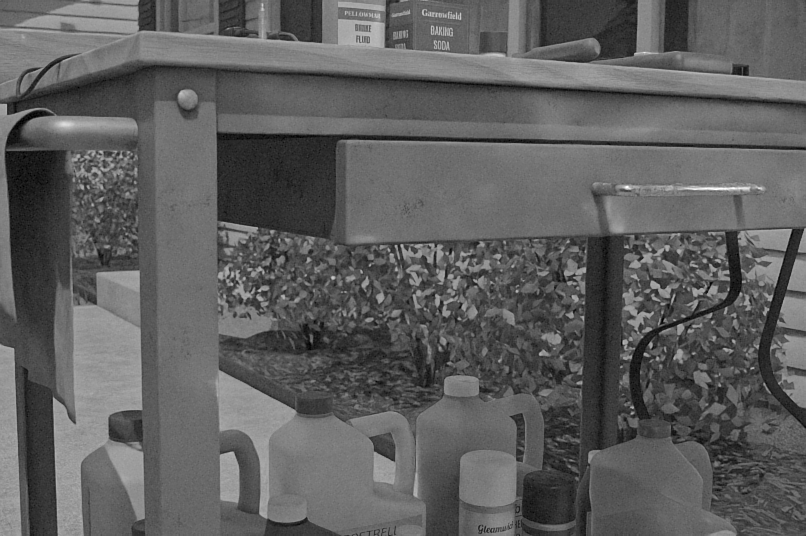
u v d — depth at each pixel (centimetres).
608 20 826.0
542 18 899.6
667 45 770.8
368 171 67.8
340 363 372.9
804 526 213.7
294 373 361.6
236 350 397.7
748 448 269.7
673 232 83.1
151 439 64.7
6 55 105.5
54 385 75.8
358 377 349.8
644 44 306.2
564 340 283.8
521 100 75.1
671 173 82.3
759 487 235.7
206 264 63.4
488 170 72.8
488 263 376.3
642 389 243.5
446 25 123.6
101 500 101.7
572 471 249.8
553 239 233.8
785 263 126.5
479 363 382.1
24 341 85.6
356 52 66.0
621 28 813.3
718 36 307.0
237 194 87.4
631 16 802.8
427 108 71.0
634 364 151.8
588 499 137.4
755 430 274.8
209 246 63.4
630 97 80.7
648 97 81.7
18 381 107.7
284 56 63.4
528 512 117.8
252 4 564.9
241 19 573.1
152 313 63.1
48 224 74.8
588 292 150.4
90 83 76.0
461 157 71.5
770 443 270.6
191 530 64.7
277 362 373.7
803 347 259.0
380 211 68.6
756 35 295.2
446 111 71.9
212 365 64.3
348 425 119.1
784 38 285.1
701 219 84.6
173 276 62.4
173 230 62.1
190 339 63.4
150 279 63.1
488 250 299.1
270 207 81.3
